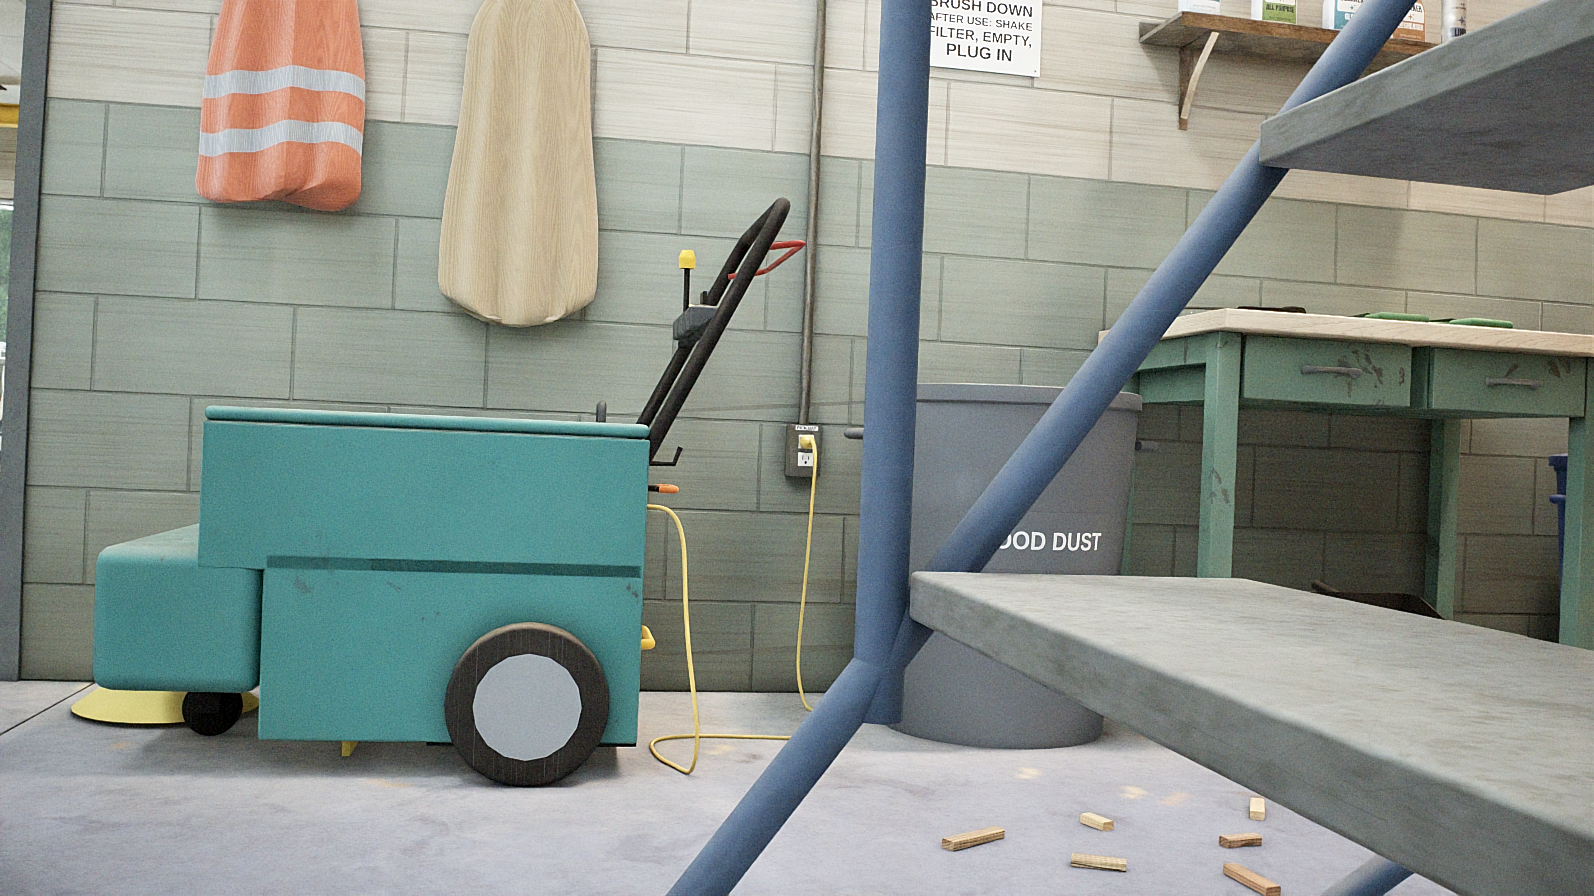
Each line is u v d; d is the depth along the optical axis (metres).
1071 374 3.082
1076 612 0.522
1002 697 2.481
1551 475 3.327
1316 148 0.661
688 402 2.919
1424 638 0.481
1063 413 0.694
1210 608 0.555
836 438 2.980
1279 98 3.178
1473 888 0.257
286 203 2.760
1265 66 3.171
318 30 2.704
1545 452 3.323
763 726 2.599
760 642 2.951
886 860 1.779
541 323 2.788
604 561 2.133
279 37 2.688
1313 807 0.313
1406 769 0.280
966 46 3.026
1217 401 2.562
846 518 2.986
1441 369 2.648
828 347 2.976
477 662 2.049
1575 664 0.426
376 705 2.069
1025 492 0.688
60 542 2.681
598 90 2.878
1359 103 0.617
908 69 0.675
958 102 3.028
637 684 2.145
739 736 2.481
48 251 2.673
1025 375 3.062
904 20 0.675
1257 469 3.172
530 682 2.062
